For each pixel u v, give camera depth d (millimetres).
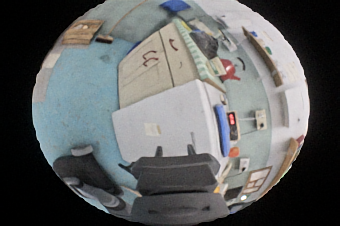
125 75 823
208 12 664
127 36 1070
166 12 705
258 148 564
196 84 348
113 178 620
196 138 349
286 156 268
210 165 103
